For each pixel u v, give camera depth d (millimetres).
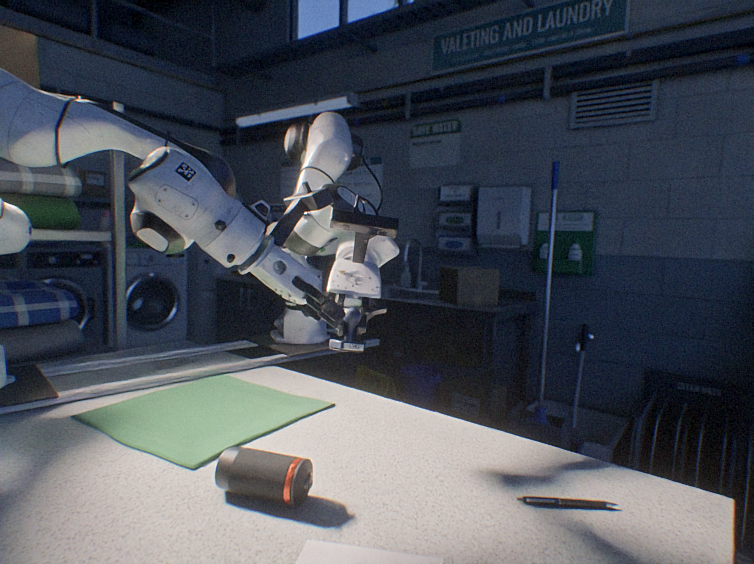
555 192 1996
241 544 564
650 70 2382
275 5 4219
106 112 718
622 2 2483
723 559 569
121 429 863
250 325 3598
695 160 2335
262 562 534
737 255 2254
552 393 2814
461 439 881
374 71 3494
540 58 2763
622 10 2484
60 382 1129
